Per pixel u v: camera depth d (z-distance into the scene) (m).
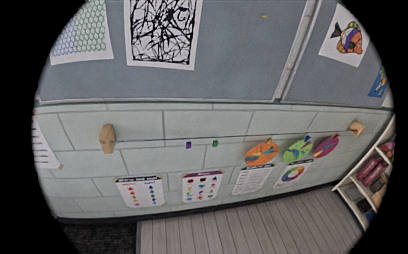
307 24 0.514
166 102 0.594
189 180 0.953
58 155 0.623
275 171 1.127
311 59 0.596
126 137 0.653
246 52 0.527
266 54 0.546
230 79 0.579
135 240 1.048
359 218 1.283
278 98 0.704
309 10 0.482
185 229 1.171
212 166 0.916
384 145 1.135
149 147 0.717
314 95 0.724
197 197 1.110
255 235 1.201
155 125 0.648
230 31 0.473
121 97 0.527
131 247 1.007
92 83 0.472
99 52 0.422
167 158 0.789
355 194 1.496
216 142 0.693
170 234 1.126
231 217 1.296
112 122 0.593
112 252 0.951
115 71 0.469
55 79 0.427
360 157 1.421
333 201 1.525
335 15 0.491
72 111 0.522
